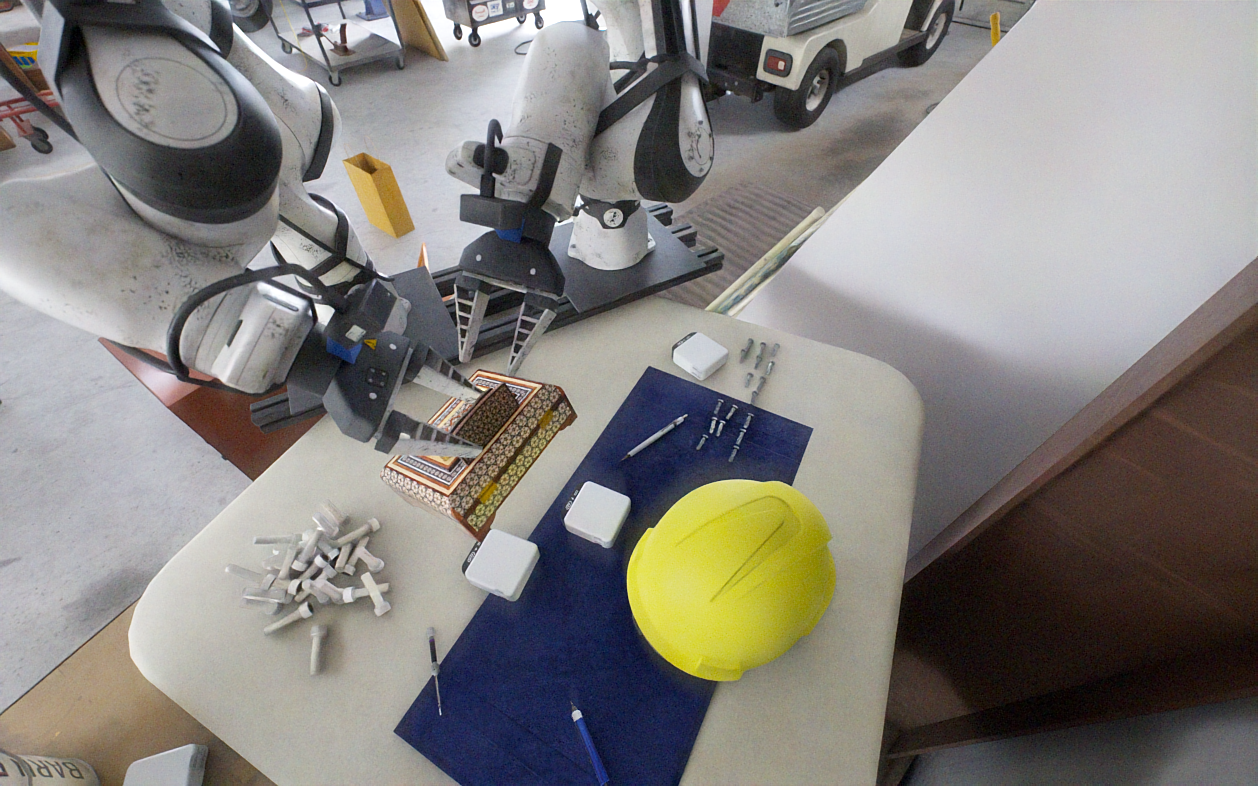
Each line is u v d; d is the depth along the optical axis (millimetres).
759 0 2743
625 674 587
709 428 810
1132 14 660
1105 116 717
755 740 545
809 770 527
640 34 717
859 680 578
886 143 3227
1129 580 594
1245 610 519
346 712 575
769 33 2797
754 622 496
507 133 486
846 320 1153
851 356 904
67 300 323
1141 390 437
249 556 700
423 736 552
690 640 525
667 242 1073
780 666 590
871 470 753
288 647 622
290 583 645
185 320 338
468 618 637
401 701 580
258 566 690
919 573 758
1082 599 654
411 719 563
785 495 556
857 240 1055
